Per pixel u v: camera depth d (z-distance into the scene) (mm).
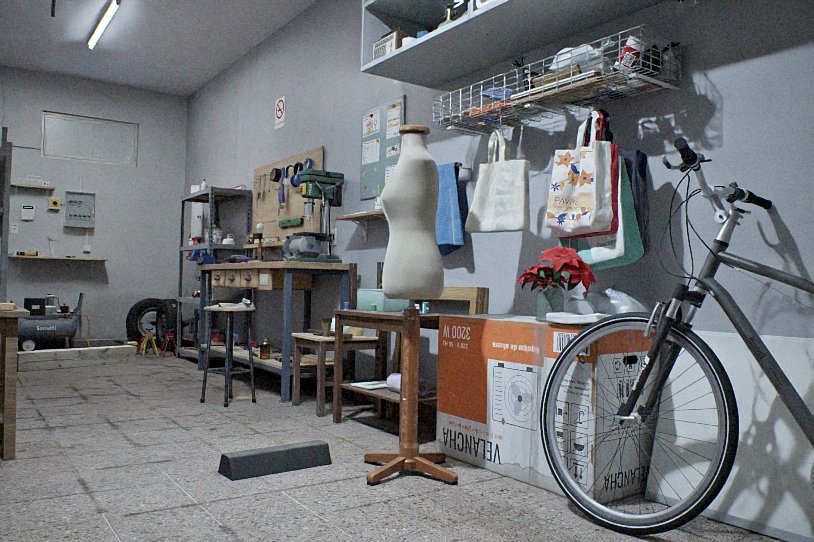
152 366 5739
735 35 2319
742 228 2283
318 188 4421
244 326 5925
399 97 4054
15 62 6554
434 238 2646
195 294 6379
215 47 6109
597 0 2575
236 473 2503
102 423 3407
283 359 4193
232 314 4234
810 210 2097
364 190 4359
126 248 7363
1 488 2291
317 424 3536
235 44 6026
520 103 2788
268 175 5619
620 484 2346
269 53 5786
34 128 6825
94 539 1872
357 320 3430
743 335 1859
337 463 2771
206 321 5732
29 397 4082
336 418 3567
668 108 2538
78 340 7051
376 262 4234
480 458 2744
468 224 2952
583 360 2266
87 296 7121
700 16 2433
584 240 2560
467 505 2267
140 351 6579
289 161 5293
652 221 2584
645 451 2431
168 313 6880
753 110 2260
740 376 2200
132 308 7243
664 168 2546
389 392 3336
